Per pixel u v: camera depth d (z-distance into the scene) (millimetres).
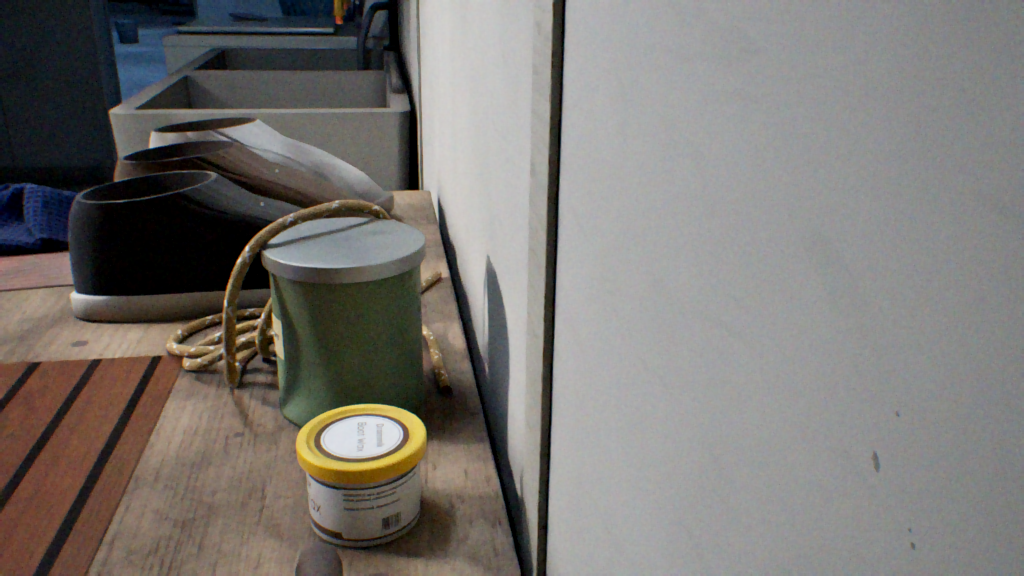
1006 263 105
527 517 459
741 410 185
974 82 109
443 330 736
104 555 459
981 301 110
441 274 852
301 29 2799
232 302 554
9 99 4319
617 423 288
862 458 139
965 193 112
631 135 258
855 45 136
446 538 475
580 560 355
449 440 570
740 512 188
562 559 393
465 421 594
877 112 131
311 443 470
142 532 477
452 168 917
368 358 561
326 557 332
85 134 4429
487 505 504
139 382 638
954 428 116
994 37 106
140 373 652
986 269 109
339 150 1692
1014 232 104
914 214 123
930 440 121
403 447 467
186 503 502
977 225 110
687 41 209
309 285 540
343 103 2181
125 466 535
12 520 484
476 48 651
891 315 129
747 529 185
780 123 162
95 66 4325
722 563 200
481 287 683
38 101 4342
